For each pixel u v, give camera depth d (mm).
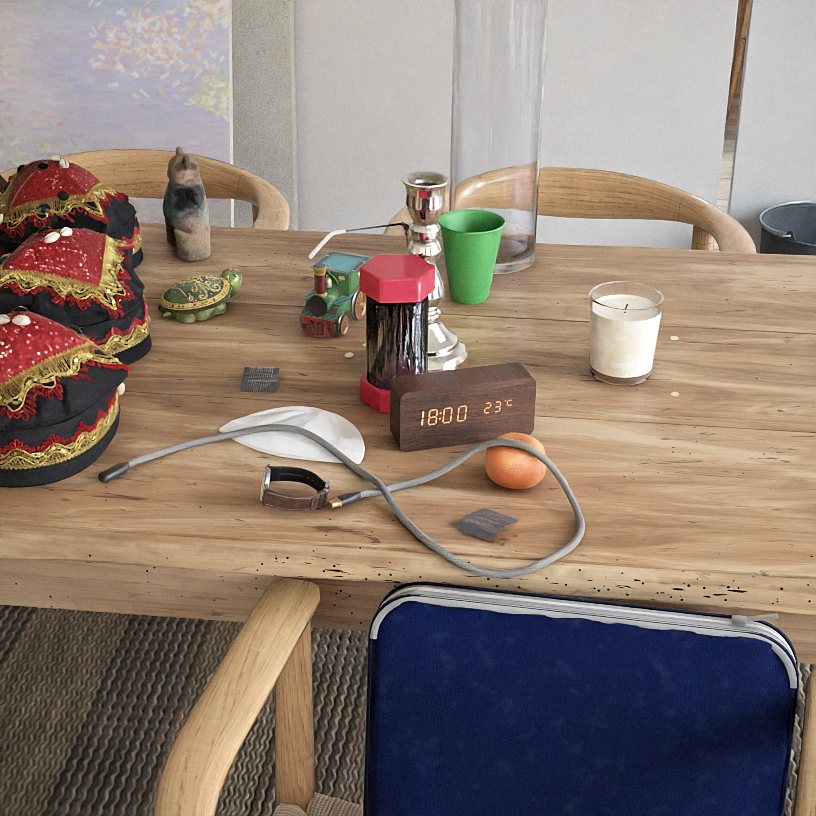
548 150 3893
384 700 1475
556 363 1841
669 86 3788
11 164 3810
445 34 3790
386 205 4006
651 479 1596
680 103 3804
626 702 1419
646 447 1657
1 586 1606
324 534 1494
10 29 3703
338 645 2609
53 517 1516
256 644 1437
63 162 2033
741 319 1961
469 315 1964
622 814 1452
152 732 2406
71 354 1584
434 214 1736
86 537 1491
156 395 1753
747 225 3925
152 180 2661
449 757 1473
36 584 1600
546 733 1449
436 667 1451
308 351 1862
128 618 2675
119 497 1551
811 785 1274
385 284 1650
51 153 3791
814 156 3827
